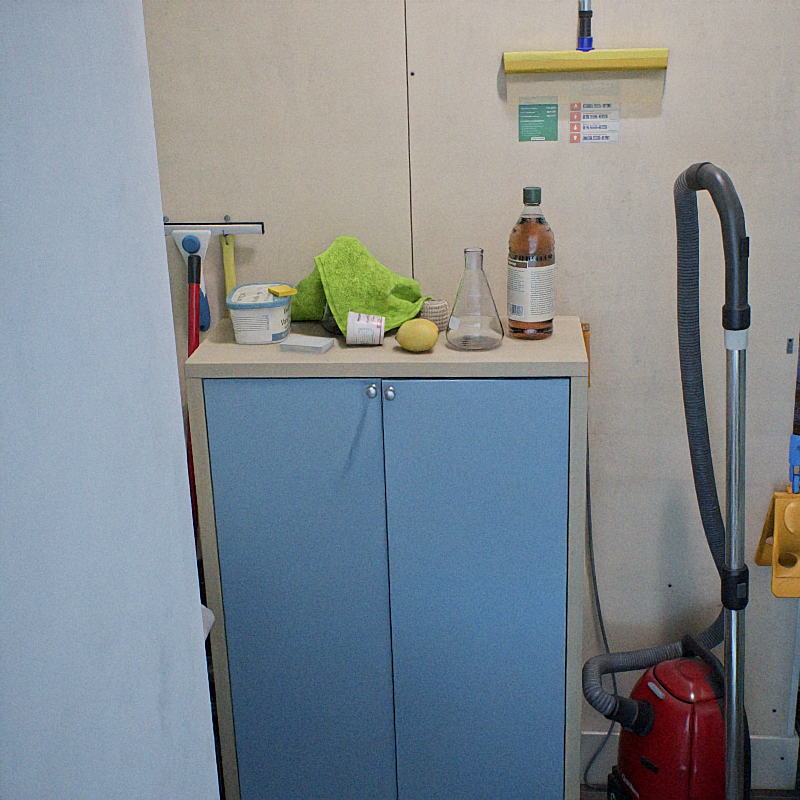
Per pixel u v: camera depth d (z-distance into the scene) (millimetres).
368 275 2163
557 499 2096
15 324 614
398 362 2036
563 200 2294
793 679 2587
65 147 678
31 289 633
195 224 2349
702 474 2224
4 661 603
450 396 2048
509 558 2140
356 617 2209
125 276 779
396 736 2281
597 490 2485
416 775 2307
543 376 2022
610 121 2238
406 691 2247
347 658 2240
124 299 777
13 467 612
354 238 2177
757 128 2219
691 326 2097
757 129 2219
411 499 2116
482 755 2281
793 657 2572
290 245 2371
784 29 2158
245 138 2309
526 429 2057
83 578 708
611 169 2267
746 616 2550
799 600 2525
